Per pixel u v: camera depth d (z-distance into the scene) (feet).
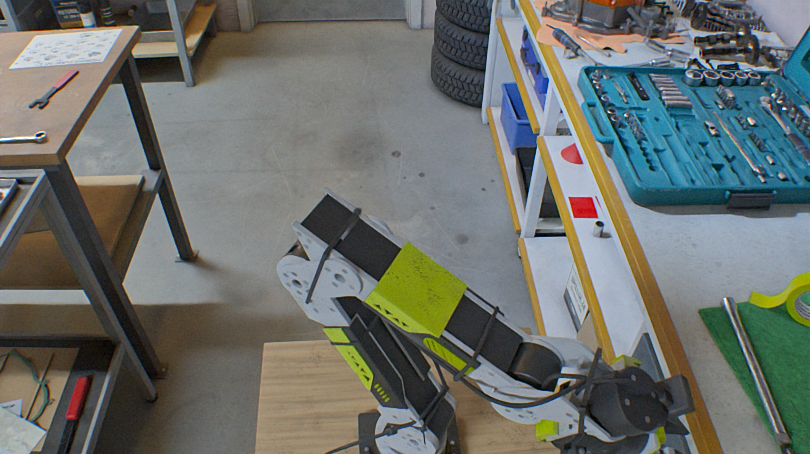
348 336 2.064
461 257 7.355
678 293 3.147
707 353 2.862
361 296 1.890
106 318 4.864
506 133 8.501
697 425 2.585
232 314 6.638
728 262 3.318
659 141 3.998
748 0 6.021
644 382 1.802
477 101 9.598
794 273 3.260
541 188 6.608
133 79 5.509
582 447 1.870
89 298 4.681
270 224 7.702
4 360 4.901
